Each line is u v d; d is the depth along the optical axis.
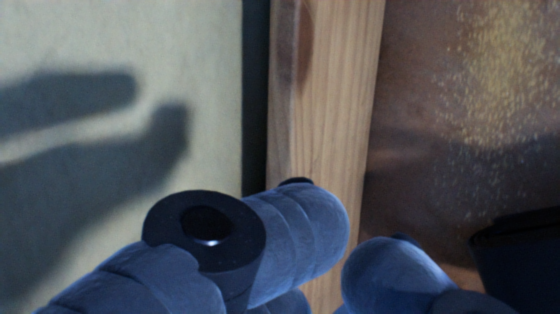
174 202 0.089
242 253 0.083
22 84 0.195
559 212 0.257
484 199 0.292
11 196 0.204
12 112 0.195
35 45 0.194
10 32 0.186
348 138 0.307
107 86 0.223
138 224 0.260
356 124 0.310
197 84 0.264
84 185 0.228
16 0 0.184
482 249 0.252
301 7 0.235
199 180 0.285
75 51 0.207
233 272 0.079
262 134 0.318
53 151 0.212
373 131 0.327
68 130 0.215
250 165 0.318
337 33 0.265
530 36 0.253
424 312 0.105
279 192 0.103
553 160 0.263
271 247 0.090
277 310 0.115
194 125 0.270
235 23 0.273
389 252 0.116
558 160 0.261
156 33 0.235
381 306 0.110
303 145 0.270
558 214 0.255
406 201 0.326
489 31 0.264
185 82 0.257
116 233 0.250
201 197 0.092
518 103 0.265
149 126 0.247
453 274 0.320
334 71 0.273
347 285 0.118
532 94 0.260
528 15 0.251
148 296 0.070
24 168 0.205
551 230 0.237
